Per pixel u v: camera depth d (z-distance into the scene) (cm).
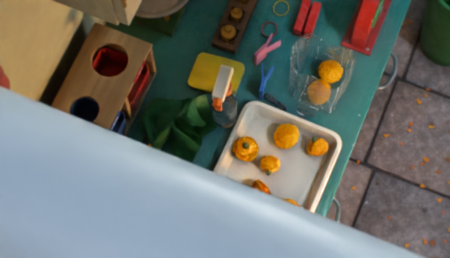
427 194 274.5
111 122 187.6
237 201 31.7
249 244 30.5
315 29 209.4
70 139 32.4
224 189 32.1
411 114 283.7
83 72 191.7
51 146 32.0
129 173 31.7
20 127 32.4
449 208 272.8
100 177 31.5
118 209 30.9
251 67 206.3
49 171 31.5
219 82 182.5
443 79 287.7
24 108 33.4
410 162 278.2
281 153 198.8
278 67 206.2
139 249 30.5
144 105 203.5
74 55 200.1
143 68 203.0
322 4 211.6
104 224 30.8
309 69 205.9
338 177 196.8
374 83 204.4
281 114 199.0
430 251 268.3
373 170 278.0
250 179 196.8
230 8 209.7
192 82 203.8
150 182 31.6
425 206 273.2
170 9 196.8
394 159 278.6
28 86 181.8
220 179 32.8
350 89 204.0
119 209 30.9
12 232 31.3
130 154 32.5
